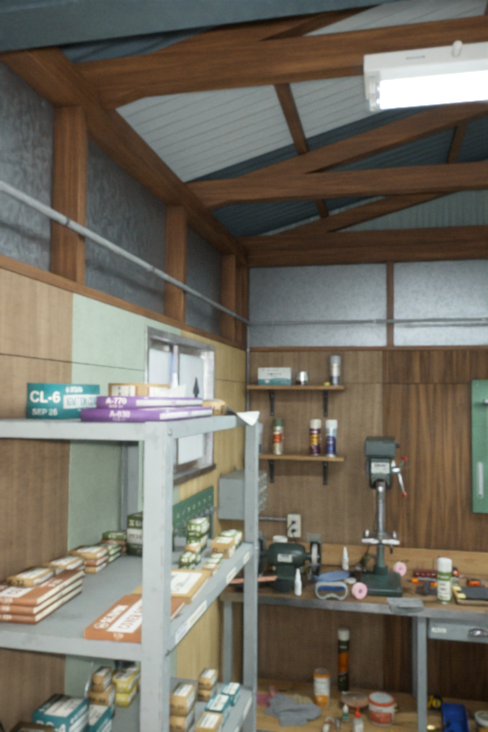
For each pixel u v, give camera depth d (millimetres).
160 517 1097
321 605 2979
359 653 3564
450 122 2643
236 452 3519
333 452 3500
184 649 2600
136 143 2107
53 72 1579
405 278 3693
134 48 1861
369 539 3092
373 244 3678
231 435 3404
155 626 1090
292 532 3567
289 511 3688
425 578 3146
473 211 3638
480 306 3595
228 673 3092
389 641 3533
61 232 1724
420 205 3703
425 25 1644
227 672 3093
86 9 965
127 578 1499
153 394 1731
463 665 3443
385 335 3702
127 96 1840
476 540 3460
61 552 1615
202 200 2863
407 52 1601
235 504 3105
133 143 2082
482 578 3350
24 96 1603
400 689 3507
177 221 2621
